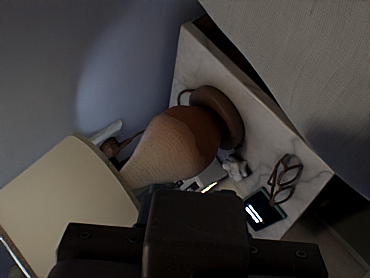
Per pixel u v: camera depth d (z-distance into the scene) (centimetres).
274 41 25.8
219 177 103.7
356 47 22.1
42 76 76.9
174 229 15.3
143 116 112.5
